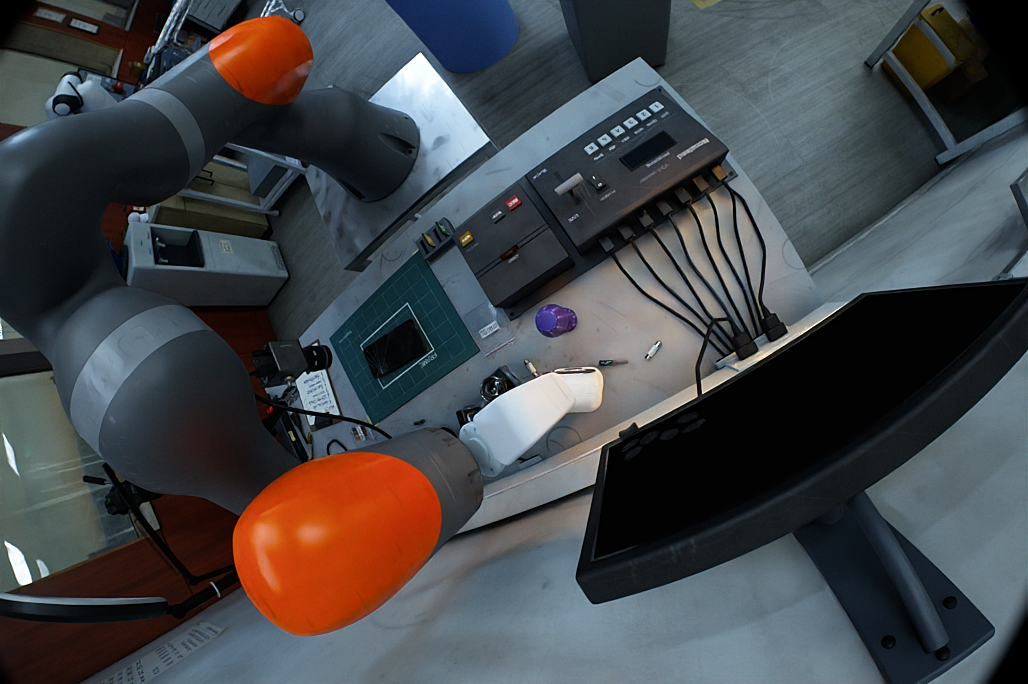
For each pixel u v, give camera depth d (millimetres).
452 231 607
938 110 540
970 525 74
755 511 116
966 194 345
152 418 147
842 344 175
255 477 247
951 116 509
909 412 85
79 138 126
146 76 1324
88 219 159
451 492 250
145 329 156
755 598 165
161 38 1133
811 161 875
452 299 646
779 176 939
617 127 459
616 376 550
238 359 226
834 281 649
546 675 203
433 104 635
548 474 518
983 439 97
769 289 440
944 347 87
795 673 99
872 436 95
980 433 102
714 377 458
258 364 422
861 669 73
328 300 1784
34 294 126
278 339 2005
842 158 816
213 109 270
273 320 2010
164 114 214
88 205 154
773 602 152
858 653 82
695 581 218
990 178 271
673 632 183
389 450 252
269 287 1832
